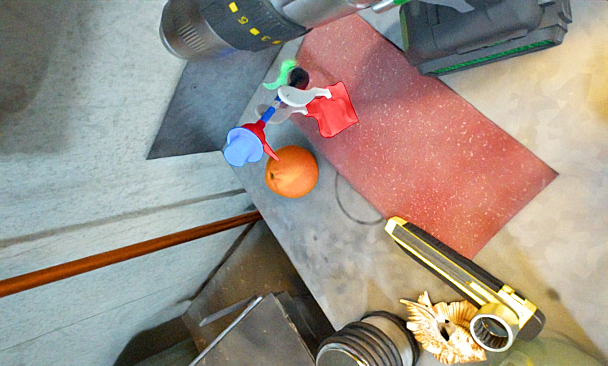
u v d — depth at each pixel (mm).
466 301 354
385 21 365
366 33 378
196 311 997
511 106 307
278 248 754
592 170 279
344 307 454
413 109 359
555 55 282
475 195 333
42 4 278
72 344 873
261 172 511
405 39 299
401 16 301
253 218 664
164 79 401
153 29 346
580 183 285
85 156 425
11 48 291
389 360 354
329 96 381
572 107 281
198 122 479
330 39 405
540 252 310
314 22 172
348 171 416
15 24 279
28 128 355
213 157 575
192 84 420
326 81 417
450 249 351
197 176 593
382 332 373
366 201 411
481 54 278
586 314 295
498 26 241
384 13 364
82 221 518
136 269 740
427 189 362
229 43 197
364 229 419
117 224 574
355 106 399
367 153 398
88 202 493
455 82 332
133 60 361
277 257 761
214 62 412
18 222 449
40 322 691
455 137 338
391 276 406
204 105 459
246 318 574
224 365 635
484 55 277
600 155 274
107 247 611
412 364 390
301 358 509
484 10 239
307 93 359
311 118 438
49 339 777
